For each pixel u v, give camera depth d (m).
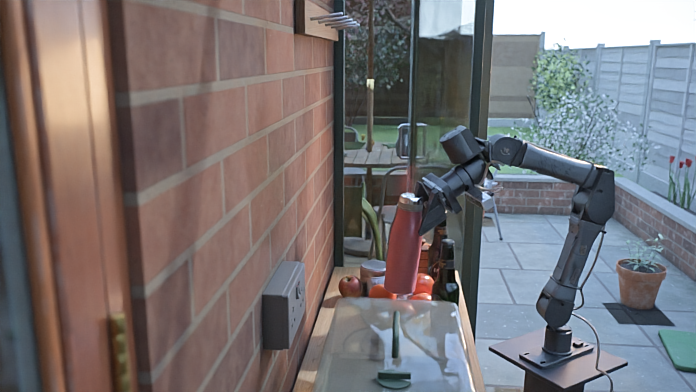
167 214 0.513
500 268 4.030
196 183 0.583
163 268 0.507
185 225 0.556
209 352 0.637
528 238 4.694
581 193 1.374
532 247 4.473
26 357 0.376
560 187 5.340
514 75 11.976
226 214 0.685
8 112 0.344
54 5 0.354
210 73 0.616
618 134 7.463
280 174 0.982
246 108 0.760
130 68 0.437
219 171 0.655
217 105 0.642
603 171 1.304
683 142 5.734
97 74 0.410
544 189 5.357
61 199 0.367
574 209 1.389
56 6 0.356
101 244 0.422
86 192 0.396
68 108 0.372
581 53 9.113
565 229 4.945
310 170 1.301
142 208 0.463
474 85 1.644
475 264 1.837
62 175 0.367
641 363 2.785
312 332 1.346
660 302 3.480
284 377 1.064
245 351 0.787
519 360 1.411
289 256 1.081
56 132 0.360
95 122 0.409
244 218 0.764
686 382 2.628
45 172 0.354
